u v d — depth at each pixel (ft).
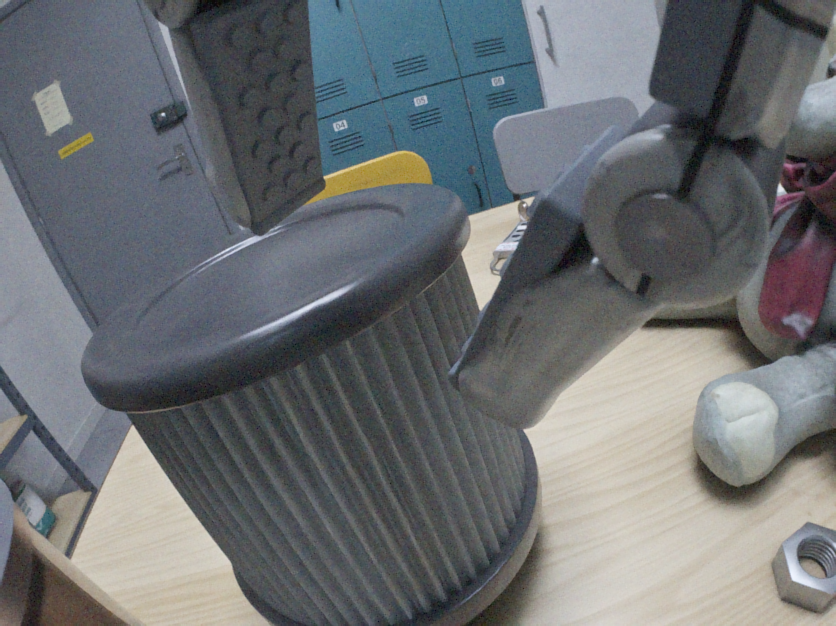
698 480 0.644
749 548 0.520
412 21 4.336
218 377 0.274
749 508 0.569
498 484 0.481
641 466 0.707
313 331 0.281
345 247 0.422
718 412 0.564
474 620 0.570
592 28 4.669
